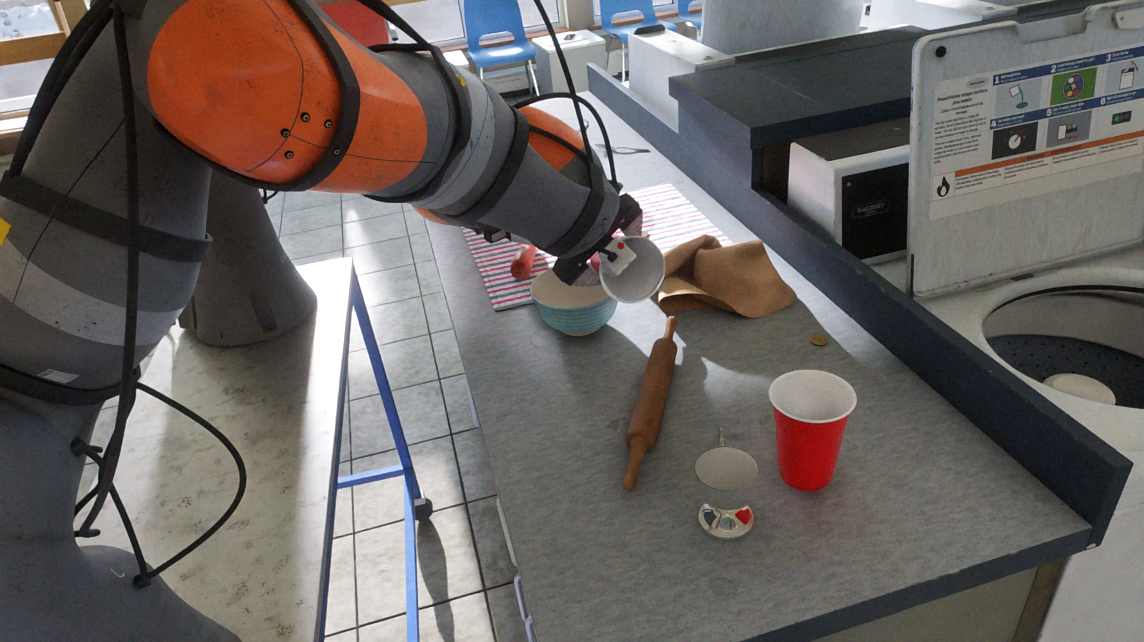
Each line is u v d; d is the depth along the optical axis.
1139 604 1.019
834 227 1.253
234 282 1.413
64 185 0.514
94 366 0.559
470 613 1.884
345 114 0.492
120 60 0.475
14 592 0.578
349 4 4.976
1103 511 0.803
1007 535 0.816
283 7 0.484
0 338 0.529
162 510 1.090
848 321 1.183
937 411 0.990
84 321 0.530
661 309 1.254
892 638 0.888
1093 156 1.201
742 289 1.238
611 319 1.256
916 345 1.044
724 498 0.810
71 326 0.528
